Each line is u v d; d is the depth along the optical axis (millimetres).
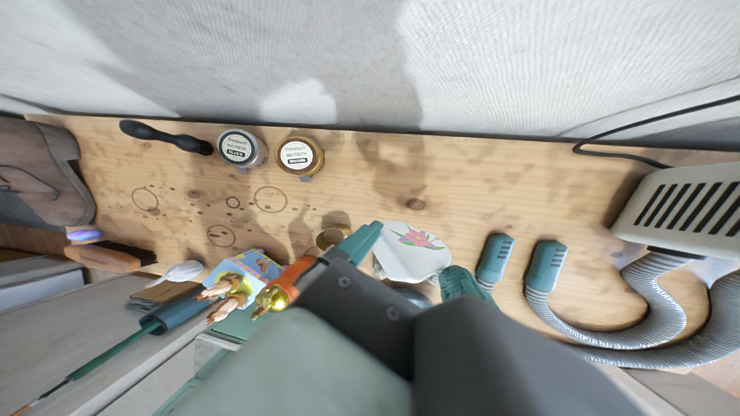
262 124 263
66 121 278
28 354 745
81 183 300
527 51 98
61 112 307
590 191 195
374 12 85
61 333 851
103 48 130
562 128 181
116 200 307
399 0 79
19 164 248
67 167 284
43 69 169
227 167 256
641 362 220
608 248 208
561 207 204
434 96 148
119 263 287
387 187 228
